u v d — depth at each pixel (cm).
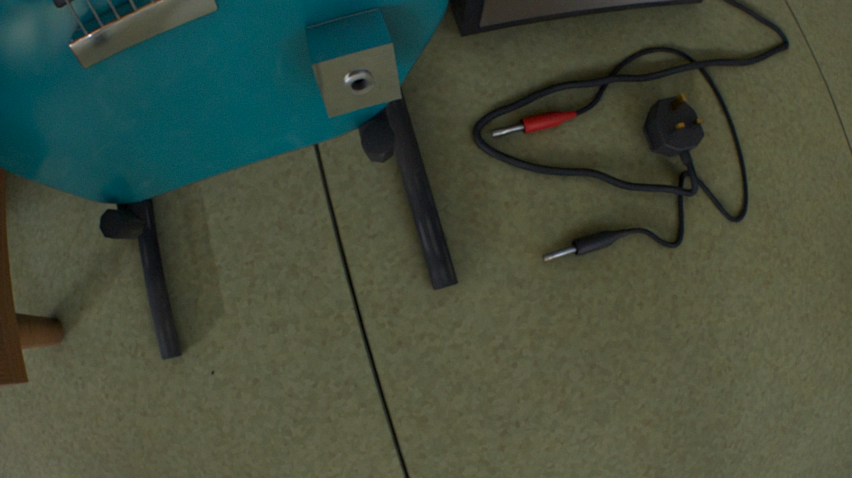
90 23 19.3
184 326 40.4
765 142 43.8
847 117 44.8
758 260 41.8
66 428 38.3
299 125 31.2
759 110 44.4
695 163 43.2
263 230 41.8
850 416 39.0
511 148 43.1
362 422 39.4
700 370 40.2
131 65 22.9
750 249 42.0
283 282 41.1
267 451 38.8
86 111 24.1
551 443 39.2
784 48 45.2
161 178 31.2
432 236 39.9
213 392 39.5
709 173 43.1
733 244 42.1
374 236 41.8
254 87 27.4
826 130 44.4
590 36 45.1
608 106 44.0
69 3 16.6
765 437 39.0
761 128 44.1
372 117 32.7
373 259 41.5
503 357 40.4
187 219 41.9
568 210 42.4
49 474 37.3
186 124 28.0
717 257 41.8
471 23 41.9
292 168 42.7
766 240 42.2
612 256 41.8
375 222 42.0
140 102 25.3
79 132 25.1
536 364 40.3
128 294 40.7
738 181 43.1
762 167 43.4
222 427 39.0
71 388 39.0
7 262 28.7
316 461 38.8
